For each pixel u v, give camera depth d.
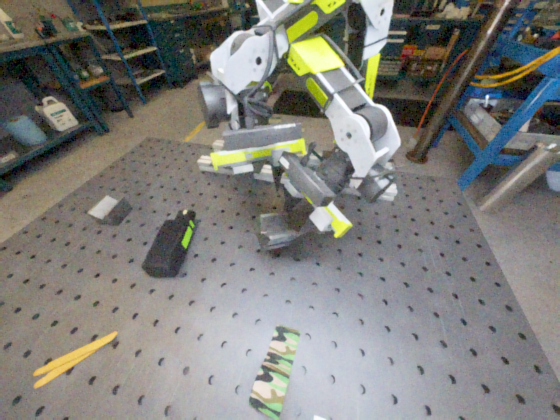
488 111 1.669
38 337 0.395
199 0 4.307
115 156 2.075
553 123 1.578
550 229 1.420
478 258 0.503
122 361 0.369
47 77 2.239
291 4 0.323
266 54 0.303
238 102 0.348
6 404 0.332
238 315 0.419
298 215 0.602
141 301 0.439
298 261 0.514
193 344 0.386
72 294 0.450
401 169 1.896
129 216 0.603
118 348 0.382
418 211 0.609
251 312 0.423
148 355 0.375
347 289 0.454
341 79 0.319
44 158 2.059
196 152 0.836
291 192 0.432
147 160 0.799
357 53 0.410
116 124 2.564
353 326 0.404
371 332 0.397
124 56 2.620
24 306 0.434
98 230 0.569
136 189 0.684
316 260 0.502
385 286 0.458
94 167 1.950
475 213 1.525
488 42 1.299
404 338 0.390
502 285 0.458
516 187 1.334
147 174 0.739
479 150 1.464
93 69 2.227
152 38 2.945
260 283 0.464
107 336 0.393
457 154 2.058
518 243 1.345
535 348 0.378
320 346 0.382
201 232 0.562
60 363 0.363
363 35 0.410
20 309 0.437
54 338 0.394
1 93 1.948
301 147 0.415
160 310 0.427
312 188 0.315
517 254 1.291
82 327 0.406
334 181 0.368
